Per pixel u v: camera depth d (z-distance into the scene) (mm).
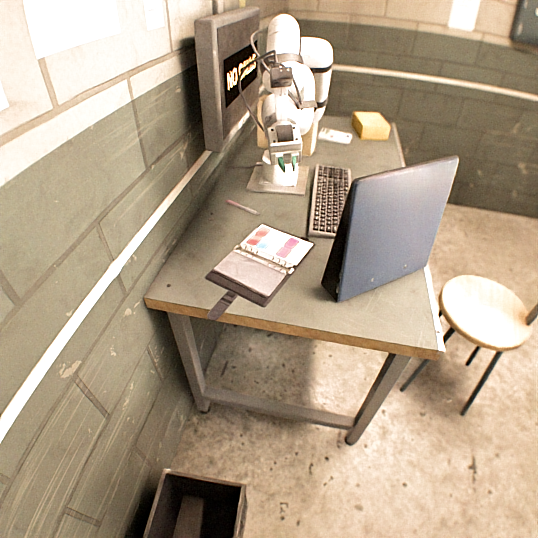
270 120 709
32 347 466
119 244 661
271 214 1051
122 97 584
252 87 1081
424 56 1880
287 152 688
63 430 554
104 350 660
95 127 530
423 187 685
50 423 519
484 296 1140
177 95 791
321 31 1915
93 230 573
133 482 861
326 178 1183
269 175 1153
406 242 766
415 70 1945
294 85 694
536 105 1886
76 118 482
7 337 417
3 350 412
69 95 458
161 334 927
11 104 365
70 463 580
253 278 834
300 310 766
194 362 1032
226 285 815
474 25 1695
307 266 876
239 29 848
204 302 778
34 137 412
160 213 803
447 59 1858
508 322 1053
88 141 520
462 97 1981
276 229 987
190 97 864
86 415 621
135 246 714
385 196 646
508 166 2195
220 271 850
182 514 1033
